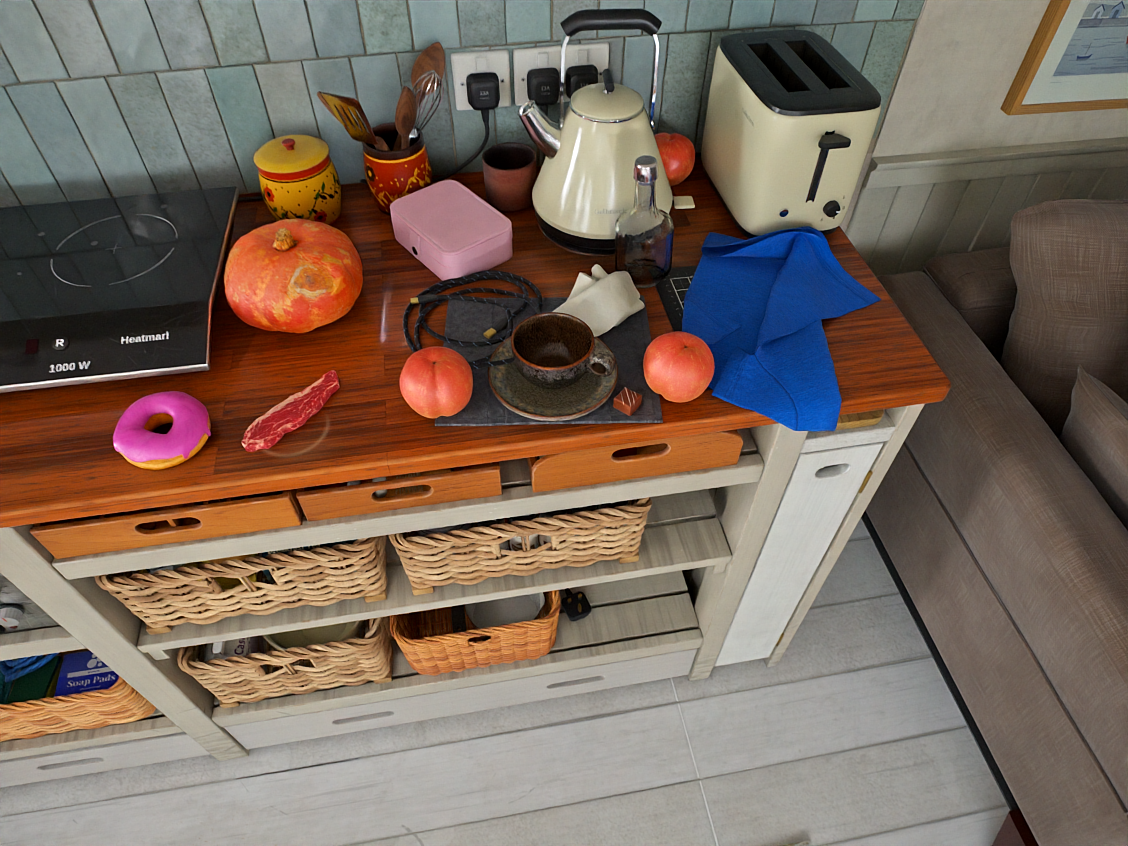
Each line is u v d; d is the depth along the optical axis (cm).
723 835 138.8
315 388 89.4
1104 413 108.4
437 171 121.3
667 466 97.4
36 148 107.2
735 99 103.3
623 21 90.5
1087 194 149.2
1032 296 122.5
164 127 108.2
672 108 120.1
